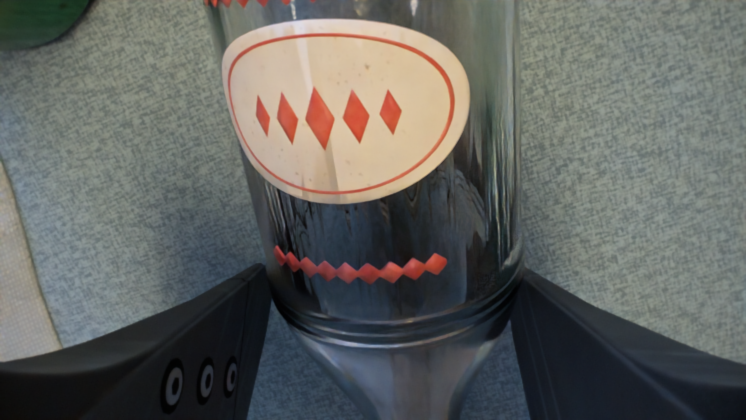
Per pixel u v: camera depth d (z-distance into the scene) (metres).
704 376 0.066
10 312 0.186
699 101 0.149
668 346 0.082
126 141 0.166
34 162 0.171
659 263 0.163
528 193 0.160
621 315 0.169
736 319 0.166
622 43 0.146
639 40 0.146
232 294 0.114
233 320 0.116
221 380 0.110
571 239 0.163
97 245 0.177
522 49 0.149
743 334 0.167
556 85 0.151
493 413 0.183
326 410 0.188
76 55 0.160
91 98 0.163
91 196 0.172
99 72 0.161
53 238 0.178
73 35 0.158
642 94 0.150
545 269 0.167
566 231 0.163
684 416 0.063
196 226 0.172
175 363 0.087
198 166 0.166
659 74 0.148
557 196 0.160
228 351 0.113
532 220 0.163
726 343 0.169
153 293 0.180
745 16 0.142
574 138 0.155
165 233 0.174
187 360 0.092
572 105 0.152
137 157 0.167
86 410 0.063
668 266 0.163
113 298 0.182
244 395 0.126
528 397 0.128
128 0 0.154
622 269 0.165
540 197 0.160
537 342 0.119
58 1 0.137
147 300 0.181
